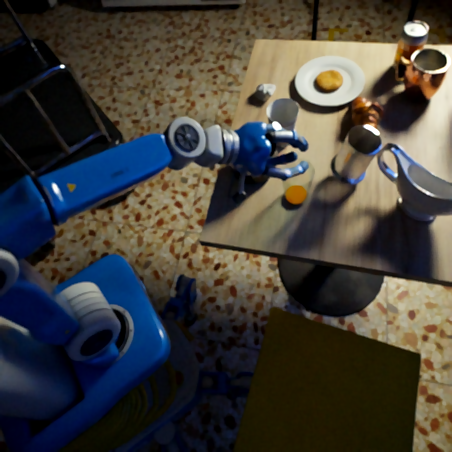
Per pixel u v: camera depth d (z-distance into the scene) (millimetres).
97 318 728
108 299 913
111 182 550
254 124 675
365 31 2262
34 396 706
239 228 874
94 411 804
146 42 2509
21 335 727
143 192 1907
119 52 2497
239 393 1170
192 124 619
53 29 2747
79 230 1848
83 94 1492
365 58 1087
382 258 792
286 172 714
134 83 2323
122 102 2255
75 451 913
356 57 1094
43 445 782
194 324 1541
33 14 2886
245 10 2528
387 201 855
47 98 1909
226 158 662
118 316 886
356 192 877
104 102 2277
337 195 880
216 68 2285
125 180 560
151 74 2342
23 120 1854
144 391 1092
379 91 1018
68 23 2757
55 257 1791
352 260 799
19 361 668
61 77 1977
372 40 2215
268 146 666
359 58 1090
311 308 1495
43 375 729
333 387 942
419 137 927
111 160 554
